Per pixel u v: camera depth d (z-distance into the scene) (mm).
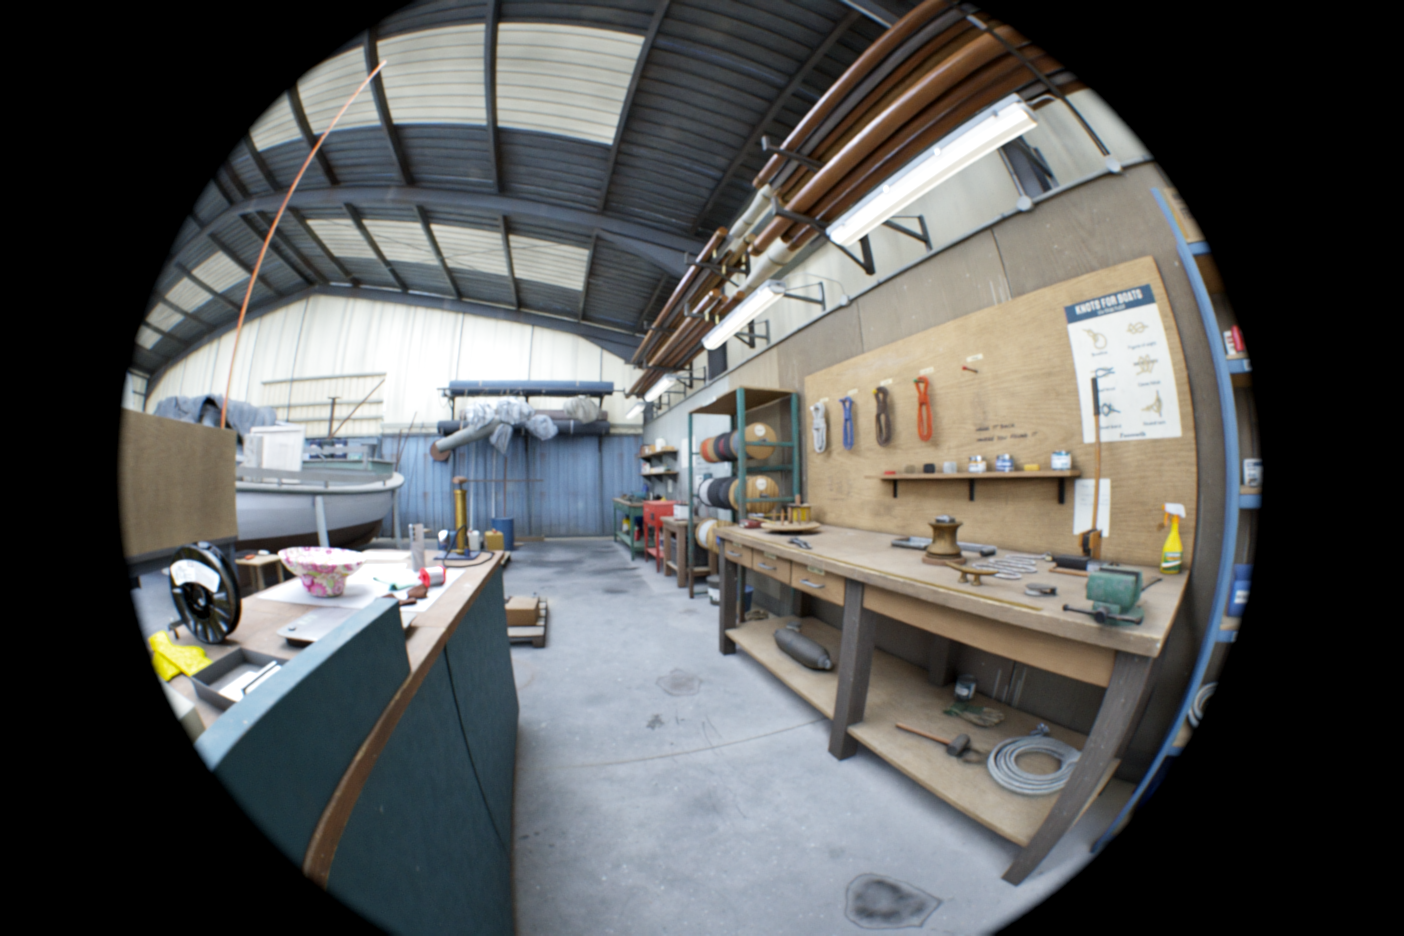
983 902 388
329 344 6639
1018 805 643
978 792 778
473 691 888
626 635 2912
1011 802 671
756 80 2271
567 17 1576
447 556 1417
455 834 459
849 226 1621
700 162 3513
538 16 1504
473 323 7723
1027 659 709
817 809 1057
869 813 986
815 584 1611
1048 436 1196
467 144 3153
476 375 7760
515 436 7998
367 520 4233
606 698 1947
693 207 4307
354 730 293
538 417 6955
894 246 2172
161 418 686
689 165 3558
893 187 1296
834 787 1169
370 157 2997
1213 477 512
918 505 1886
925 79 878
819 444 2650
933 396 1774
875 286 2116
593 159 3555
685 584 4332
